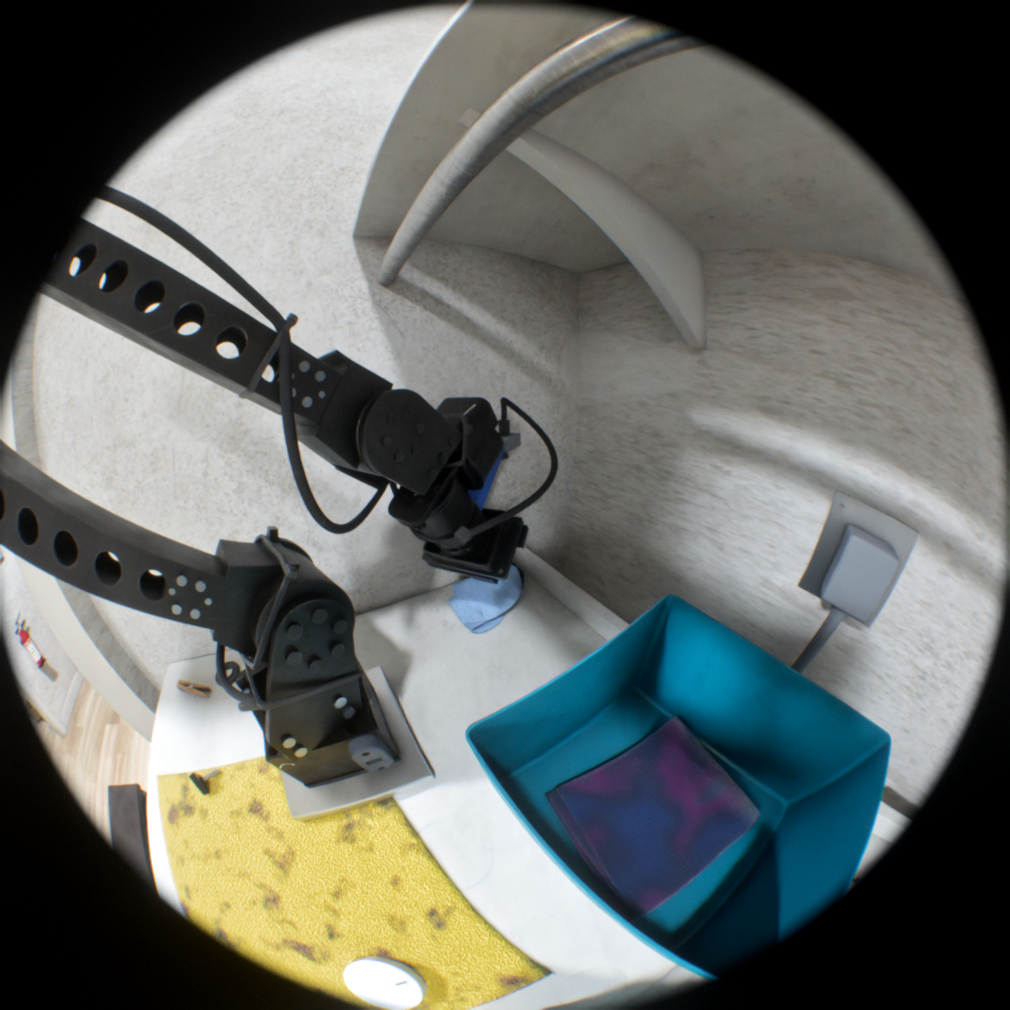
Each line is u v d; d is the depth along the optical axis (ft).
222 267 0.173
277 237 0.491
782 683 0.409
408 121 0.182
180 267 0.310
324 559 1.055
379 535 1.160
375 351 0.886
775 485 0.725
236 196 0.285
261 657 0.356
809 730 0.303
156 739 0.316
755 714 0.461
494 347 1.119
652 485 1.215
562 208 0.571
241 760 0.463
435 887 0.278
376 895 0.221
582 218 0.618
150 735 0.444
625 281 0.974
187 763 0.330
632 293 0.975
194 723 0.488
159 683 0.620
